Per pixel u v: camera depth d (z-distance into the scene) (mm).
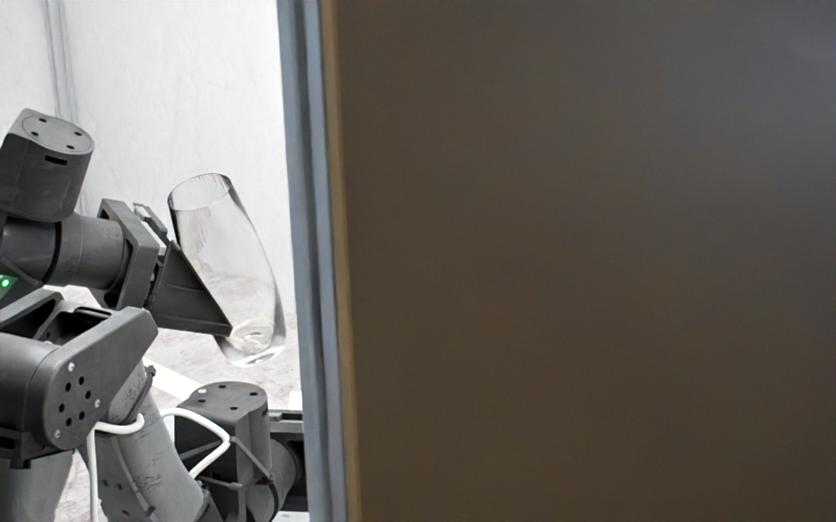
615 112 640
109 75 2224
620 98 640
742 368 751
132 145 2238
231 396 1411
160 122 2181
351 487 598
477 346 620
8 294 1446
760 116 708
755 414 768
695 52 665
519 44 593
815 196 755
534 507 671
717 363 735
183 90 2128
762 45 696
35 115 1421
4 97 2240
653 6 640
